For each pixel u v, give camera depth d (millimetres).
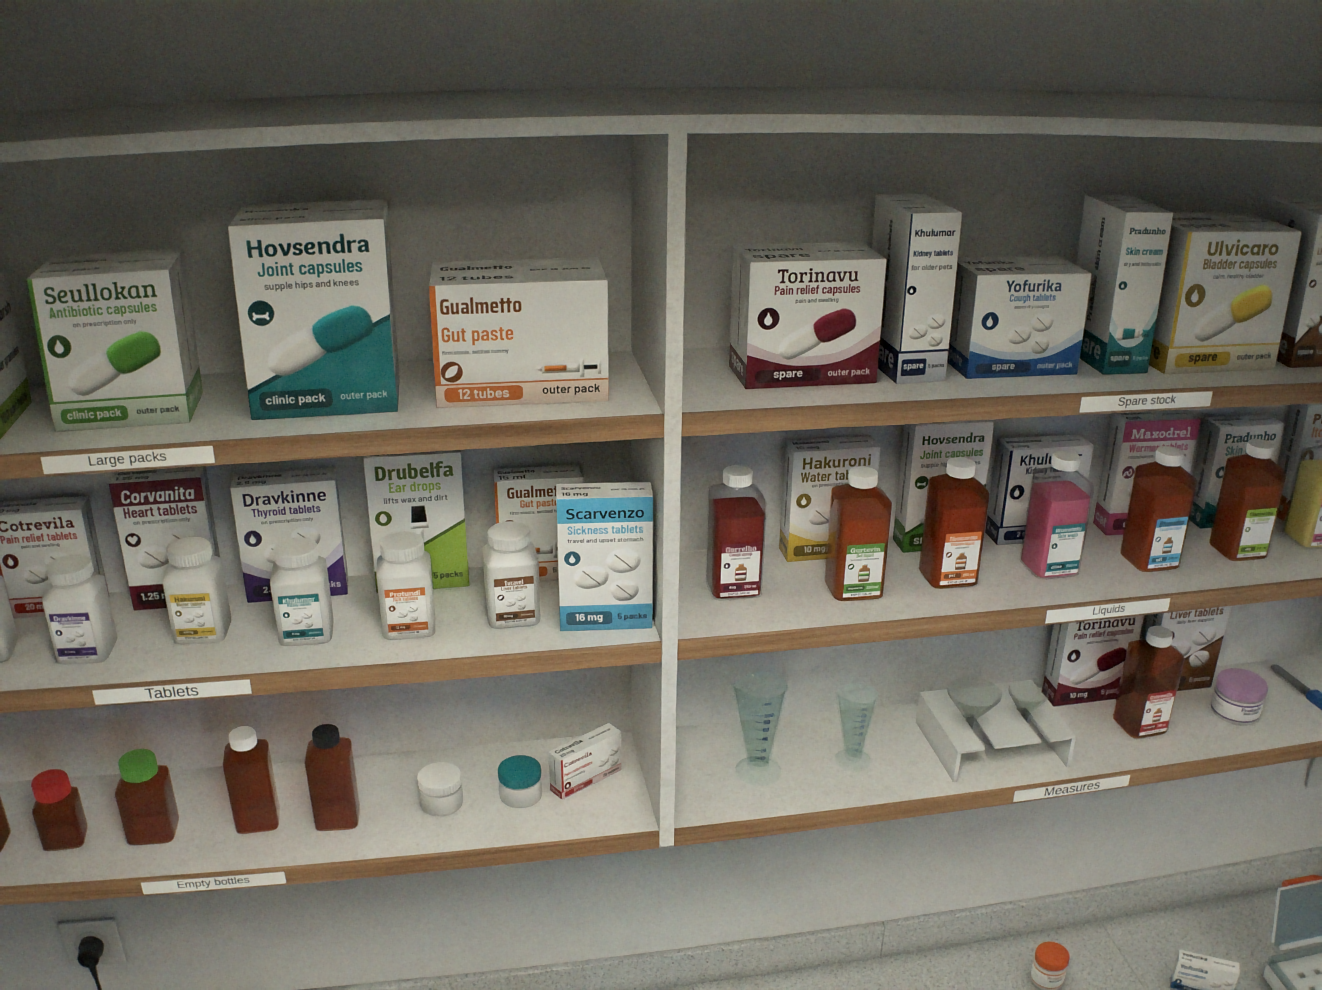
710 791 1578
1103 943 1999
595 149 1354
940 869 1938
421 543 1361
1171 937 2007
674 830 1506
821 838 1861
